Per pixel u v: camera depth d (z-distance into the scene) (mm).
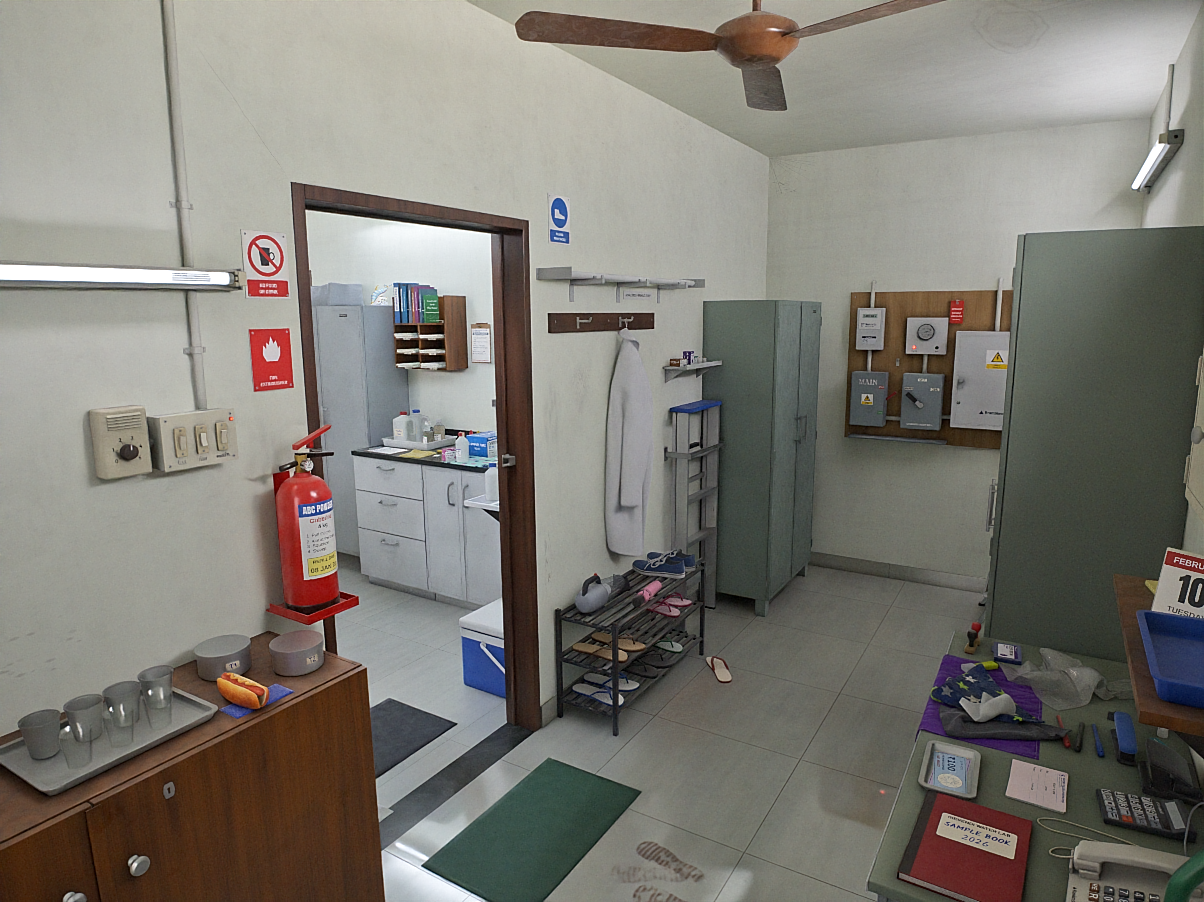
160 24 1607
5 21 1364
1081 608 2129
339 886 1753
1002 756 1616
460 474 4201
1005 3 2412
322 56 1968
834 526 5036
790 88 3375
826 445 4981
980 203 4283
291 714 1601
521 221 2744
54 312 1487
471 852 2395
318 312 4929
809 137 4326
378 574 4716
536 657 3069
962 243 4366
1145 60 2931
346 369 4866
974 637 2109
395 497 4521
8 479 1442
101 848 1271
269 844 1576
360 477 4664
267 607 1974
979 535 4561
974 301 4363
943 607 4385
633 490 3373
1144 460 1995
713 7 2470
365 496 4667
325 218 5332
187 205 1675
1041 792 1481
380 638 4030
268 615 1978
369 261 5160
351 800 1766
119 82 1549
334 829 1728
